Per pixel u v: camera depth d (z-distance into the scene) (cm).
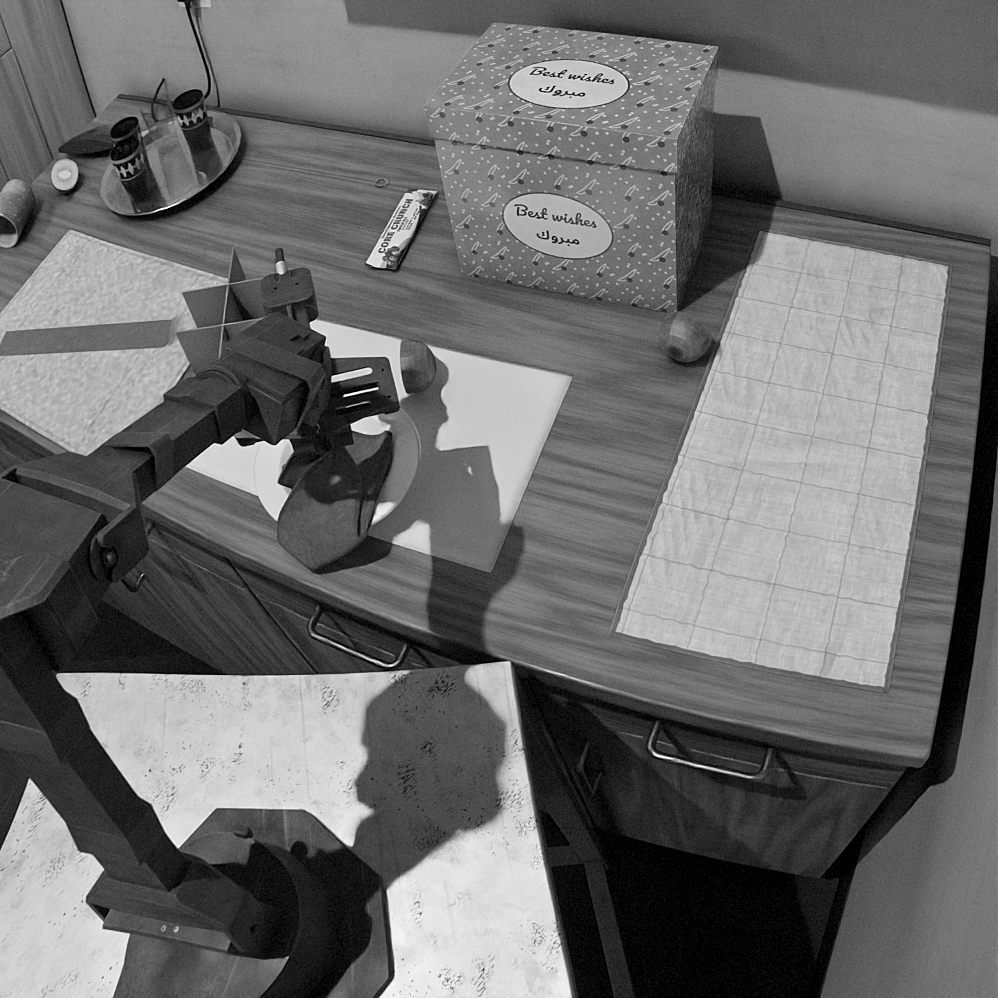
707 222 116.9
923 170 116.2
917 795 94.4
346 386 73.7
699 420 95.5
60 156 129.4
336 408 72.5
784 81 113.2
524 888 56.7
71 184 120.8
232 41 131.4
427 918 53.7
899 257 114.2
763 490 89.3
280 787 60.4
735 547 84.5
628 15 112.5
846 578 82.0
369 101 132.3
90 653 148.7
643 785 100.5
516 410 95.7
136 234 114.8
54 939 49.7
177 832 55.6
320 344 63.8
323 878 54.2
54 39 136.3
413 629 76.9
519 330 104.2
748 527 86.1
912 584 81.6
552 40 104.2
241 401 52.8
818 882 130.4
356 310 105.6
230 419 51.4
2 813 123.7
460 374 99.1
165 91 143.1
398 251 111.5
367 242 114.5
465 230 105.5
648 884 129.9
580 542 84.5
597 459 91.7
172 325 101.8
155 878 38.0
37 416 88.9
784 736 71.1
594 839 115.2
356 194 121.6
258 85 136.1
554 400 96.9
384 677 69.9
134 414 91.1
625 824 121.2
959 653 98.0
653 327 105.1
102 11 134.4
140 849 36.6
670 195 95.5
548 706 87.0
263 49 130.9
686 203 101.8
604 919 114.0
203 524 82.1
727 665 75.5
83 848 36.6
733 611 79.5
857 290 109.9
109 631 153.5
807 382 99.5
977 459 124.8
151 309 103.6
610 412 96.1
